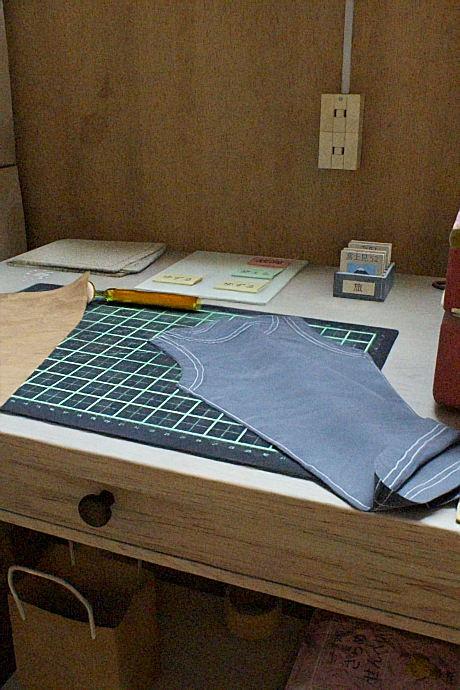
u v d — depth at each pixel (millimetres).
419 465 437
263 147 925
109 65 965
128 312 746
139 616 914
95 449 480
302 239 951
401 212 888
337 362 612
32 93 1025
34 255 952
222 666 1011
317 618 1076
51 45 986
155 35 925
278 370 580
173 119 958
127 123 986
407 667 948
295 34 859
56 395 554
